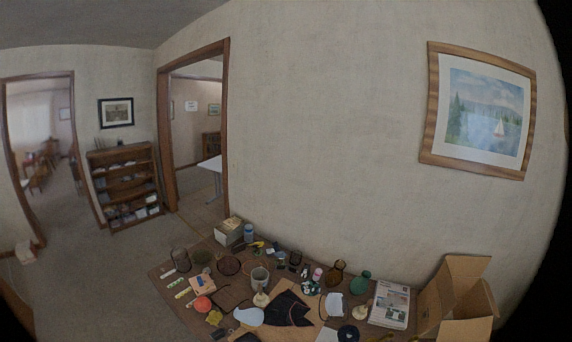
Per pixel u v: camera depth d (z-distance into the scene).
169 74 2.142
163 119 1.962
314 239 0.852
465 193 0.364
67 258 0.759
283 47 0.805
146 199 1.887
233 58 1.017
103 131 1.503
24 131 1.807
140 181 1.975
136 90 1.796
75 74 1.075
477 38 0.242
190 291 0.584
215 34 1.091
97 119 1.418
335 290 0.610
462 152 0.368
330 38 0.658
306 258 0.866
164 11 0.978
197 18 1.192
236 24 0.963
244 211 1.163
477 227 0.296
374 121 0.612
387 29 0.500
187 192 2.873
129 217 1.667
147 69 1.858
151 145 1.879
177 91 3.505
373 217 0.647
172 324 0.685
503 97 0.202
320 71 0.718
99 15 0.717
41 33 0.454
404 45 0.474
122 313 0.591
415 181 0.522
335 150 0.733
